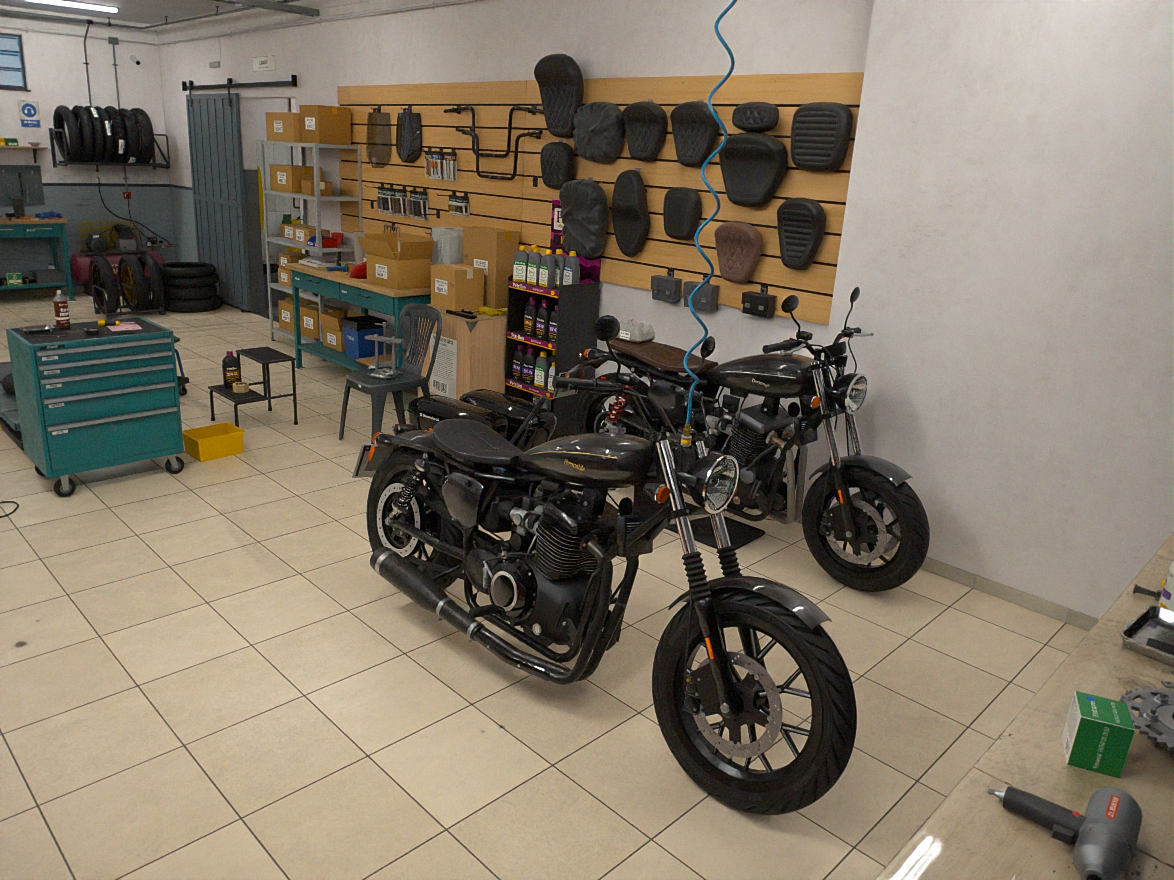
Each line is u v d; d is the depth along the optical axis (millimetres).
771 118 4248
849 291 4136
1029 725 1529
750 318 4710
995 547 3853
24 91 8955
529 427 5001
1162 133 3126
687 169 4800
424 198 6579
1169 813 1326
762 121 4281
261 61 8090
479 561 3073
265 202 7629
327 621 3375
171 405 4588
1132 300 3295
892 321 4009
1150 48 3103
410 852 2288
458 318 5495
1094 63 3239
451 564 3383
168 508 4301
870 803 2563
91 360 4230
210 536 4029
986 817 1300
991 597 3880
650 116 4767
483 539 3255
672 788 2583
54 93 9159
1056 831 1231
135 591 3504
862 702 3056
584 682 3083
